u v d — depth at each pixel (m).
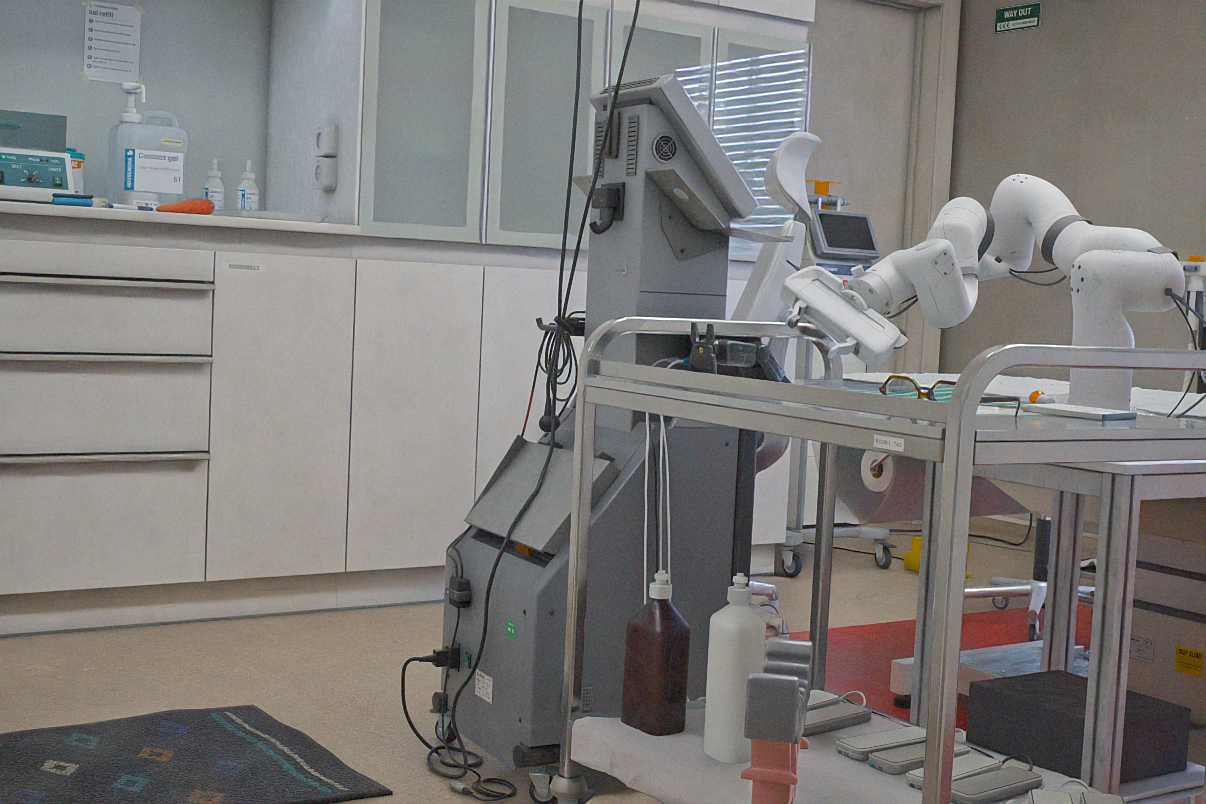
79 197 3.520
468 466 4.122
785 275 3.627
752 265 4.649
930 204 6.012
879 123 5.990
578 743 2.281
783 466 4.745
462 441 4.105
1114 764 2.219
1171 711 2.386
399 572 4.090
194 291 3.662
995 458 1.641
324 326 3.856
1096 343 2.384
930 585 2.502
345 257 3.906
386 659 3.504
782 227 3.598
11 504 3.468
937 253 2.359
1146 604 2.959
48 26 4.015
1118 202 5.398
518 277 4.158
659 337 2.702
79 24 4.058
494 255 4.148
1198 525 2.701
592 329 2.816
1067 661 2.686
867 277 2.396
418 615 3.986
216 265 3.687
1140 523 2.803
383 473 3.983
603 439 2.741
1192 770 2.420
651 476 2.604
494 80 4.063
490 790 2.590
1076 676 2.590
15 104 3.986
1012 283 5.802
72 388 3.522
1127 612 2.204
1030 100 5.727
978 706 2.502
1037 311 5.701
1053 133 5.638
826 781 2.075
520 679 2.568
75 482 3.544
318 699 3.142
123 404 3.591
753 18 4.570
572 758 2.290
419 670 3.419
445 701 2.845
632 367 2.204
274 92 4.328
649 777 2.110
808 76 4.679
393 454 3.994
